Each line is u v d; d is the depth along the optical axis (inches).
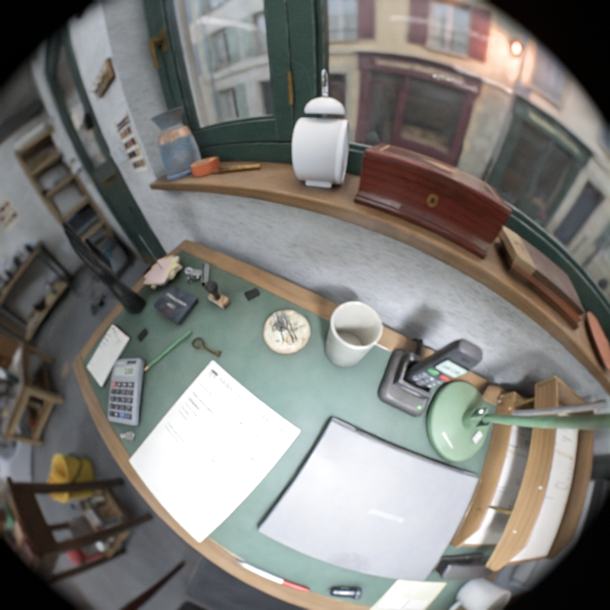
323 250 14.47
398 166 6.66
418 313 13.41
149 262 64.48
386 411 11.15
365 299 16.01
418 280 11.33
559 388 4.57
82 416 33.71
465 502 5.74
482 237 6.34
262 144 13.71
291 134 11.90
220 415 11.57
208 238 22.94
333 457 9.22
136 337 15.15
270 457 10.03
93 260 10.25
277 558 5.91
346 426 10.46
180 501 7.93
